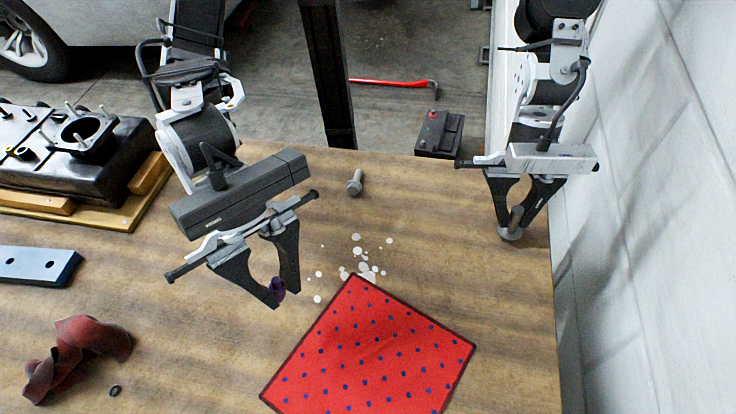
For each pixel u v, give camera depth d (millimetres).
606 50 733
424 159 682
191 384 485
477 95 2119
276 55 2466
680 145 461
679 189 452
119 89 2355
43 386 467
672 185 466
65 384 492
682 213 440
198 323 531
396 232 597
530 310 513
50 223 650
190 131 360
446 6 2689
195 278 572
